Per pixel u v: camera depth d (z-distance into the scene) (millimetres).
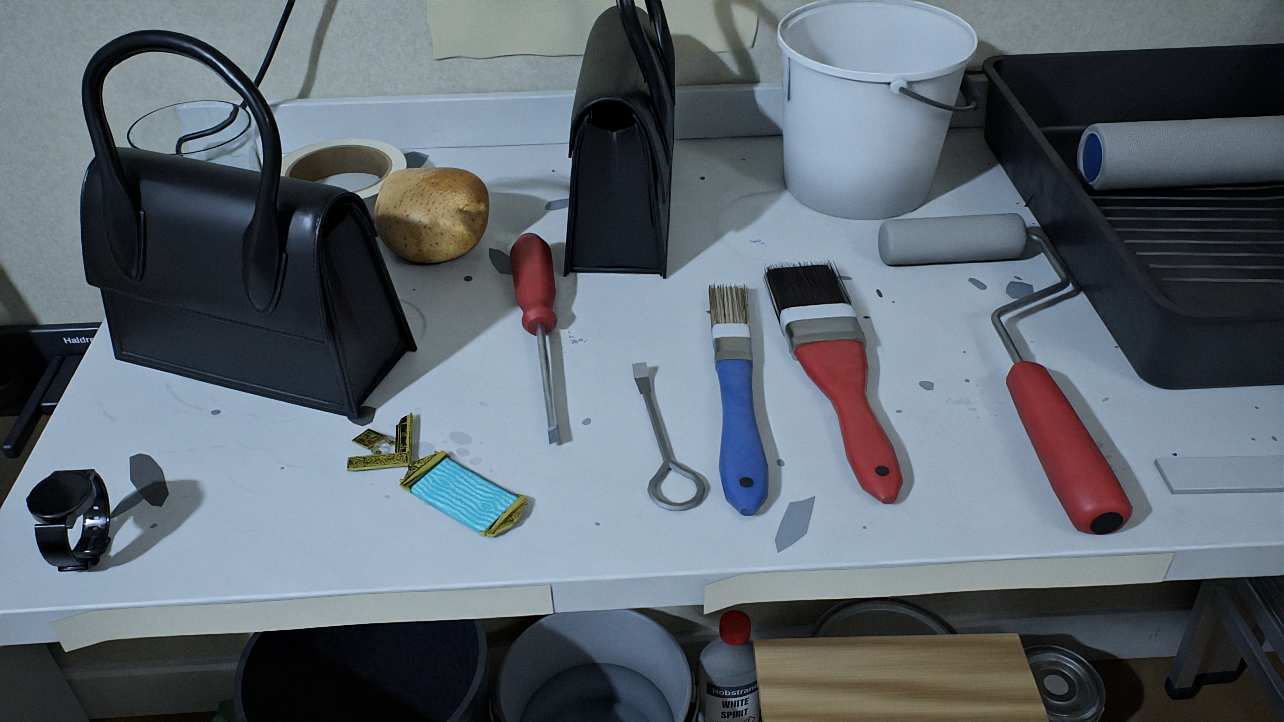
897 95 753
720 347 690
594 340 717
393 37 876
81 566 560
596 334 722
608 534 585
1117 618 1410
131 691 1377
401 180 770
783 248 800
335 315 621
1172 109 926
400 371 694
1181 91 917
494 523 585
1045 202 795
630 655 1332
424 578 563
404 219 755
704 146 924
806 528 586
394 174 780
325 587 559
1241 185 791
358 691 1323
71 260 990
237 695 1107
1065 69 900
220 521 595
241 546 581
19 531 592
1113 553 574
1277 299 647
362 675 1313
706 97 910
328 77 895
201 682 1375
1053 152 769
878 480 597
